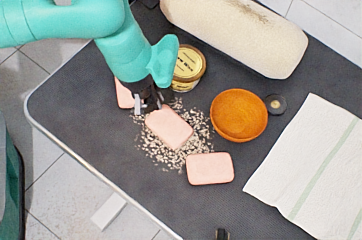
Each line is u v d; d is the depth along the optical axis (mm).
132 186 1067
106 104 1148
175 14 1184
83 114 1131
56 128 1109
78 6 699
